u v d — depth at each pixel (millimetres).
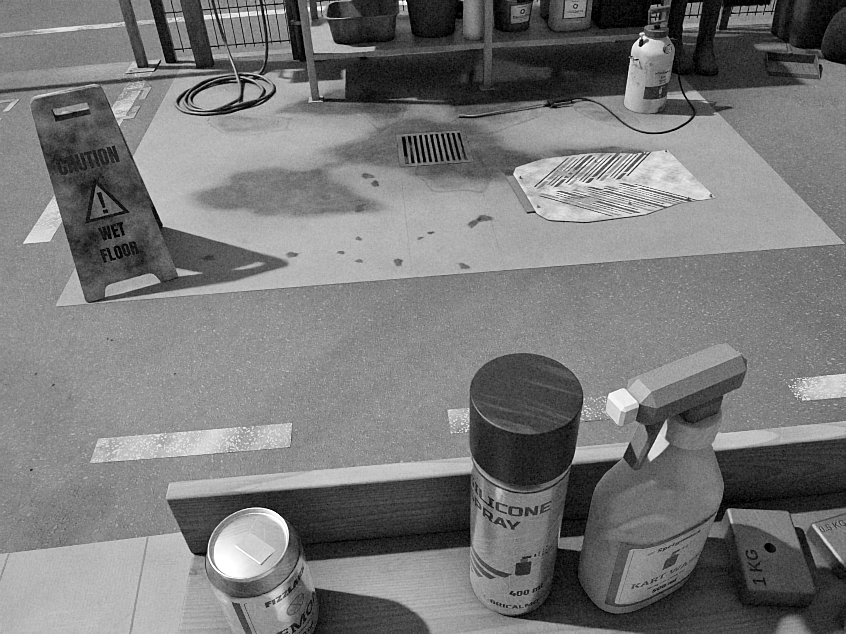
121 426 1804
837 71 3436
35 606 1420
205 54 3771
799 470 577
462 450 1699
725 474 571
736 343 1947
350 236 2445
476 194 2630
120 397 1886
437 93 3387
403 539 590
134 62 3922
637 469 440
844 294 2091
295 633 496
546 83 3430
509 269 2256
